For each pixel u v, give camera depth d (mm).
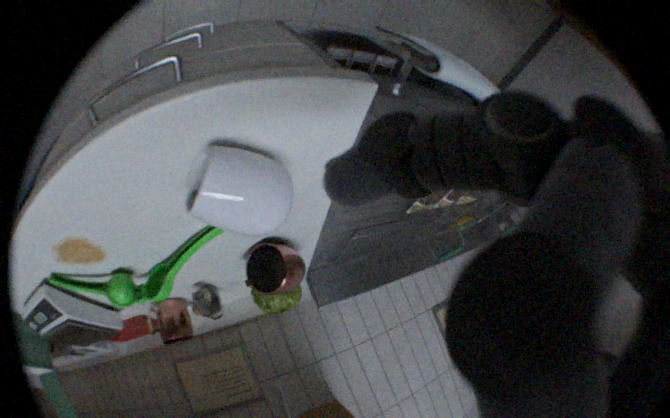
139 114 69
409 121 55
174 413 429
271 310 486
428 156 52
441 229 907
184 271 312
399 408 664
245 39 185
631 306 460
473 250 1034
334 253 669
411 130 53
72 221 75
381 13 428
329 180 76
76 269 117
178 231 217
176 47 149
